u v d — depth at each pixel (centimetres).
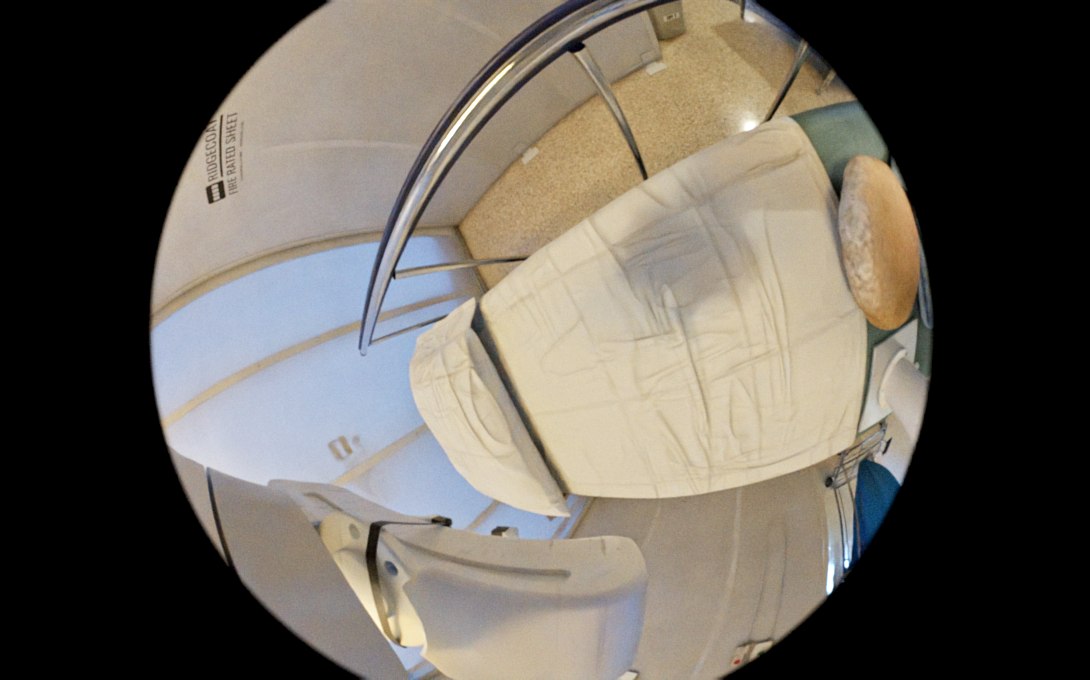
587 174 93.2
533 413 54.4
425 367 56.3
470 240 149.3
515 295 45.2
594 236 32.8
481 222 138.7
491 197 127.9
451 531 7.9
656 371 34.1
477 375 47.6
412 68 29.3
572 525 127.9
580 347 41.0
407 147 63.7
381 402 82.3
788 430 20.9
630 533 104.3
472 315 49.4
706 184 20.9
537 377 49.5
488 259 48.8
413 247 119.9
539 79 55.4
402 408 88.7
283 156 23.6
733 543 52.7
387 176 72.3
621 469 44.6
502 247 135.9
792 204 13.9
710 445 31.1
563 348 43.1
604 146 82.9
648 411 37.0
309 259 69.0
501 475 50.7
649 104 61.6
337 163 46.7
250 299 40.5
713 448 30.9
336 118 29.2
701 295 26.8
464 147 16.1
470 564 5.1
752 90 26.8
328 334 71.7
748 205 18.6
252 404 33.6
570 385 45.1
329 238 78.4
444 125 12.4
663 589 51.3
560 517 124.8
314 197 51.2
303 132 23.2
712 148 18.5
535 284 41.8
